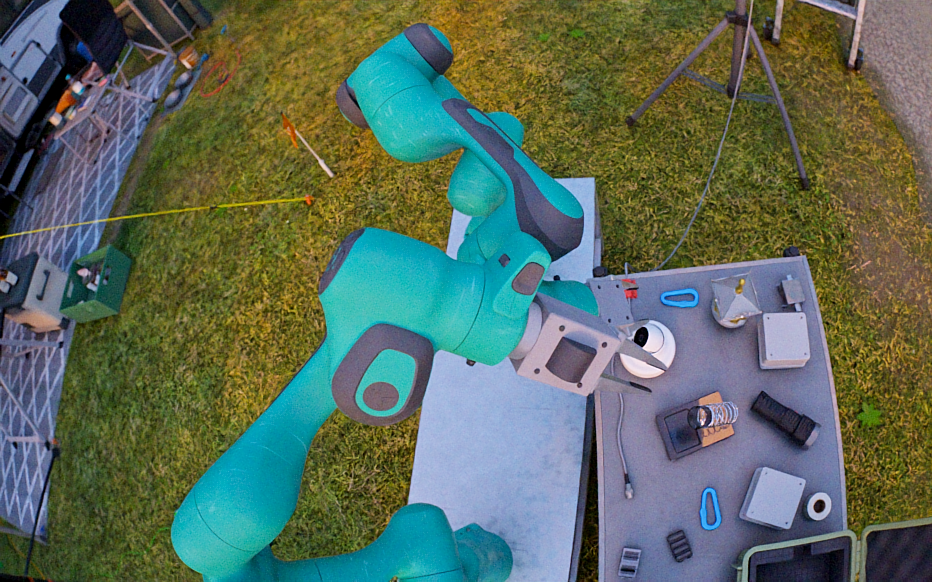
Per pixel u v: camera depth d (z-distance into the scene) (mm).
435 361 1306
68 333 2514
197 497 483
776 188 1648
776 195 1634
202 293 2227
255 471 496
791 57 1860
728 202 1684
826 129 1674
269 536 494
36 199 3600
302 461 559
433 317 450
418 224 2011
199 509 474
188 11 3419
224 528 467
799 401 840
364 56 2612
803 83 1789
